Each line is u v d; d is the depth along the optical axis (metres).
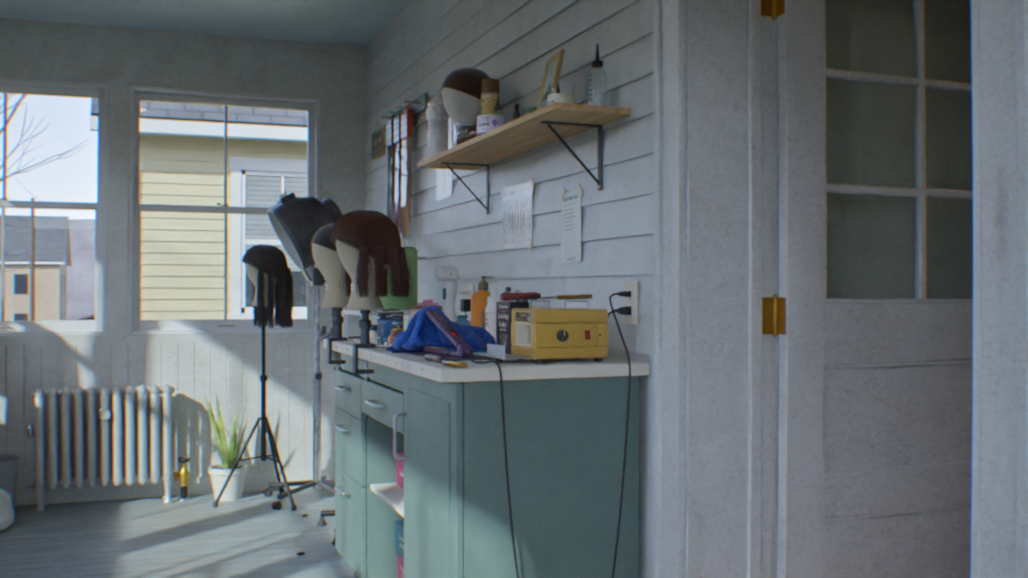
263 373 4.915
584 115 2.561
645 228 2.486
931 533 2.509
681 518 2.290
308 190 5.441
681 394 2.291
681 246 2.291
